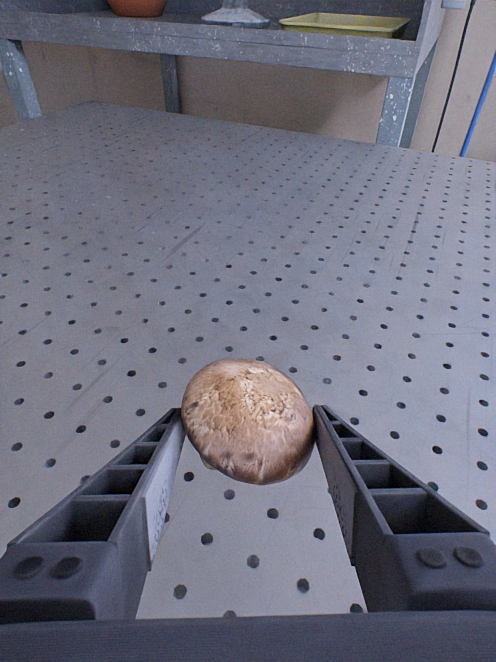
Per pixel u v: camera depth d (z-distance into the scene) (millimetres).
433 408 271
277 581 192
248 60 741
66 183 532
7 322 324
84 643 52
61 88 1736
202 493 223
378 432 256
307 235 444
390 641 52
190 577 192
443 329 332
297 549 203
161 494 108
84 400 268
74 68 1659
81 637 53
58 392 273
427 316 344
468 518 80
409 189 546
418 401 275
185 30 750
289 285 372
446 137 1320
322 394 277
